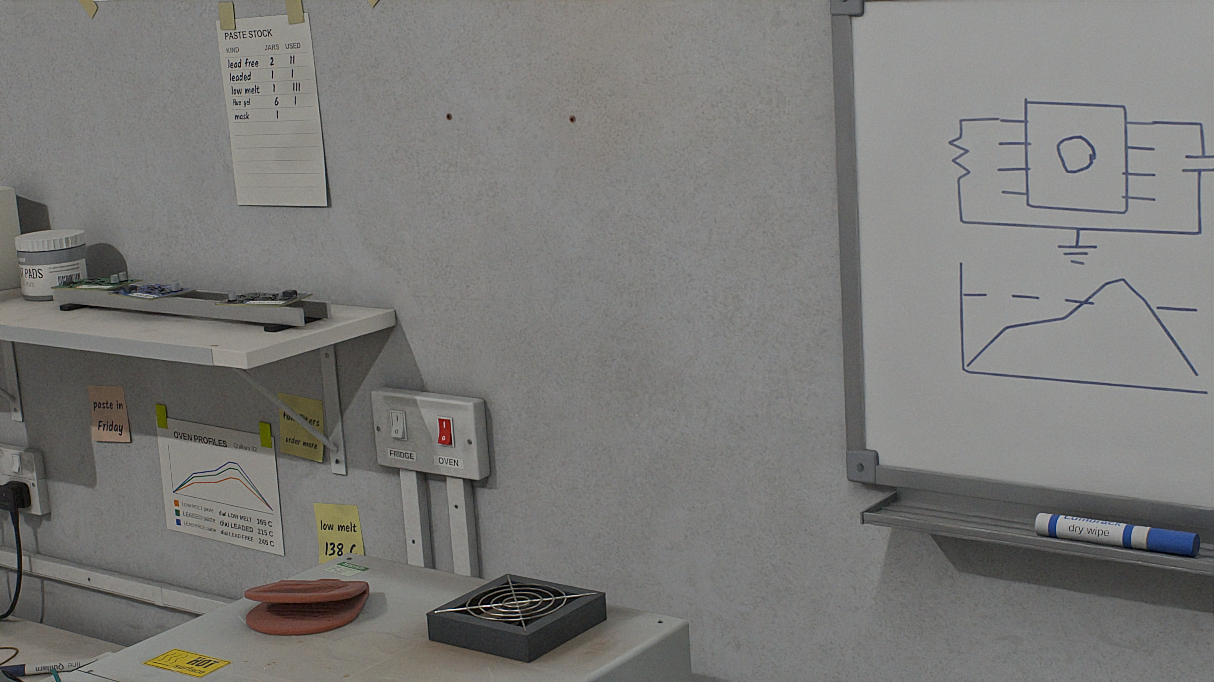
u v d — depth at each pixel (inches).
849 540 65.96
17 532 95.21
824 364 65.02
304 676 61.30
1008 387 60.39
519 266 72.57
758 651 69.49
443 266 75.01
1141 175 56.17
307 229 79.33
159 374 87.49
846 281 63.04
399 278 76.65
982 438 61.36
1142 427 57.89
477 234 73.53
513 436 74.68
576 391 72.16
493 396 74.87
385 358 78.14
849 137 61.79
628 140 68.09
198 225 83.54
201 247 83.74
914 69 60.00
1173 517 57.74
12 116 90.10
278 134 79.10
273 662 62.64
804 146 63.64
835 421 65.25
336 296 79.13
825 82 62.61
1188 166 55.27
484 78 71.61
